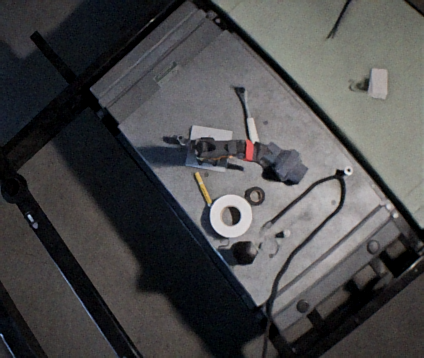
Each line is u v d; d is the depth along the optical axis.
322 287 1.496
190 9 1.882
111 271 2.454
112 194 2.517
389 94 1.459
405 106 1.426
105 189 2.540
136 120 1.923
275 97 1.669
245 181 1.684
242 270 1.641
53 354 2.527
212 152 1.510
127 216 2.460
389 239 1.401
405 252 1.783
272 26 1.710
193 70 1.838
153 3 2.565
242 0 1.782
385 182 1.441
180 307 2.258
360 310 1.396
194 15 1.871
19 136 2.153
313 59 1.618
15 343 2.009
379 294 1.371
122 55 2.028
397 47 1.458
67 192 2.640
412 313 1.723
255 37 1.740
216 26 1.823
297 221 1.571
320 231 1.525
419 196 1.369
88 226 2.552
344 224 1.486
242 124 1.718
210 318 2.180
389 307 1.780
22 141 2.150
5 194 2.049
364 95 1.508
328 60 1.589
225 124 1.749
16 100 2.888
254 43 1.773
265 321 1.640
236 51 1.763
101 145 2.588
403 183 1.401
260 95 1.697
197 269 2.250
